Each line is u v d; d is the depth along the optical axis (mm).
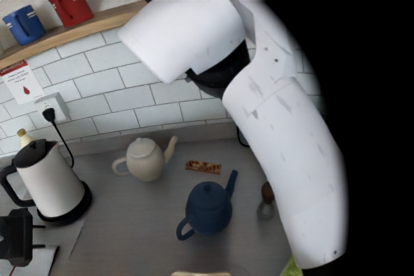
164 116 757
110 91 763
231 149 670
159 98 716
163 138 815
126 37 172
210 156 697
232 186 517
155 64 172
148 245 616
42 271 709
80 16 479
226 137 704
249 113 122
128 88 731
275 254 418
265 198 454
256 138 125
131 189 769
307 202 94
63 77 779
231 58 175
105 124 869
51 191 737
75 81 777
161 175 747
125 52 641
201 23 134
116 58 667
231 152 663
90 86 773
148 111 767
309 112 88
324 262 84
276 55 93
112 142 911
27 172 708
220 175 635
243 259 461
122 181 810
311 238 94
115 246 662
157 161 694
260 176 558
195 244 552
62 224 796
